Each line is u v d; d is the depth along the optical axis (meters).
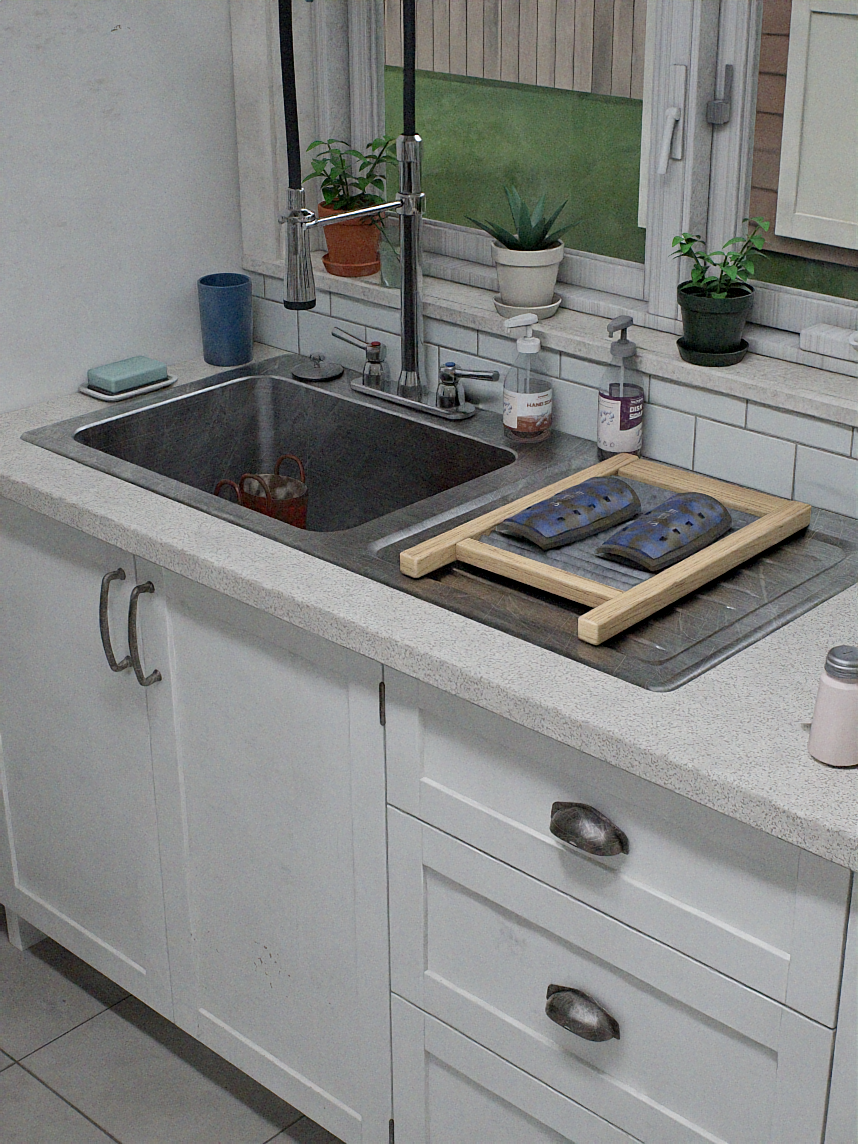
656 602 1.923
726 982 1.734
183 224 2.718
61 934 2.706
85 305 2.624
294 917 2.251
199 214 2.736
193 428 2.655
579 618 1.860
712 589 2.002
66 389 2.642
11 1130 2.490
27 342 2.566
